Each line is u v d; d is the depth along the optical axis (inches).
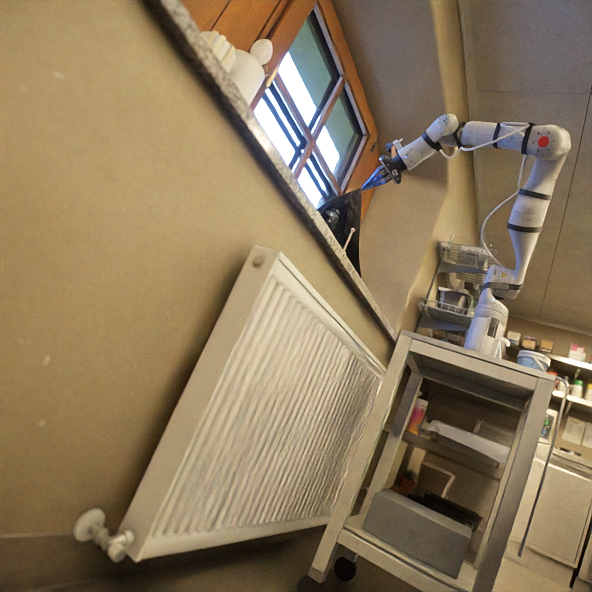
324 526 67.25
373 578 54.23
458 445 69.72
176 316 29.39
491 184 102.00
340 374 47.12
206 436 29.71
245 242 33.80
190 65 25.23
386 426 67.88
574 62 64.56
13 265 19.51
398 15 56.62
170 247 27.48
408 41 60.12
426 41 59.91
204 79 26.20
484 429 129.92
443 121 49.37
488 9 63.08
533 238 45.62
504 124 44.49
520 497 35.01
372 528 40.75
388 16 56.85
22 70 17.73
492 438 127.77
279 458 39.48
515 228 45.82
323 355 42.61
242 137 30.61
